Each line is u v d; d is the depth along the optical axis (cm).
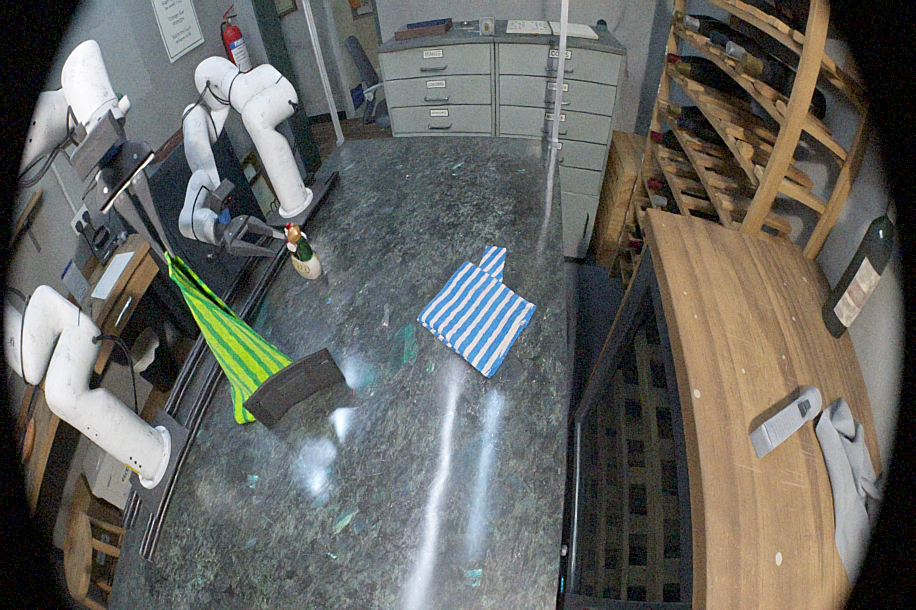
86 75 14.4
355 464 48.4
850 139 24.5
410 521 43.0
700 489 27.4
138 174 25.9
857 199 25.6
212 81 65.1
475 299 63.5
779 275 40.9
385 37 150.0
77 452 74.3
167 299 138.8
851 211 28.2
